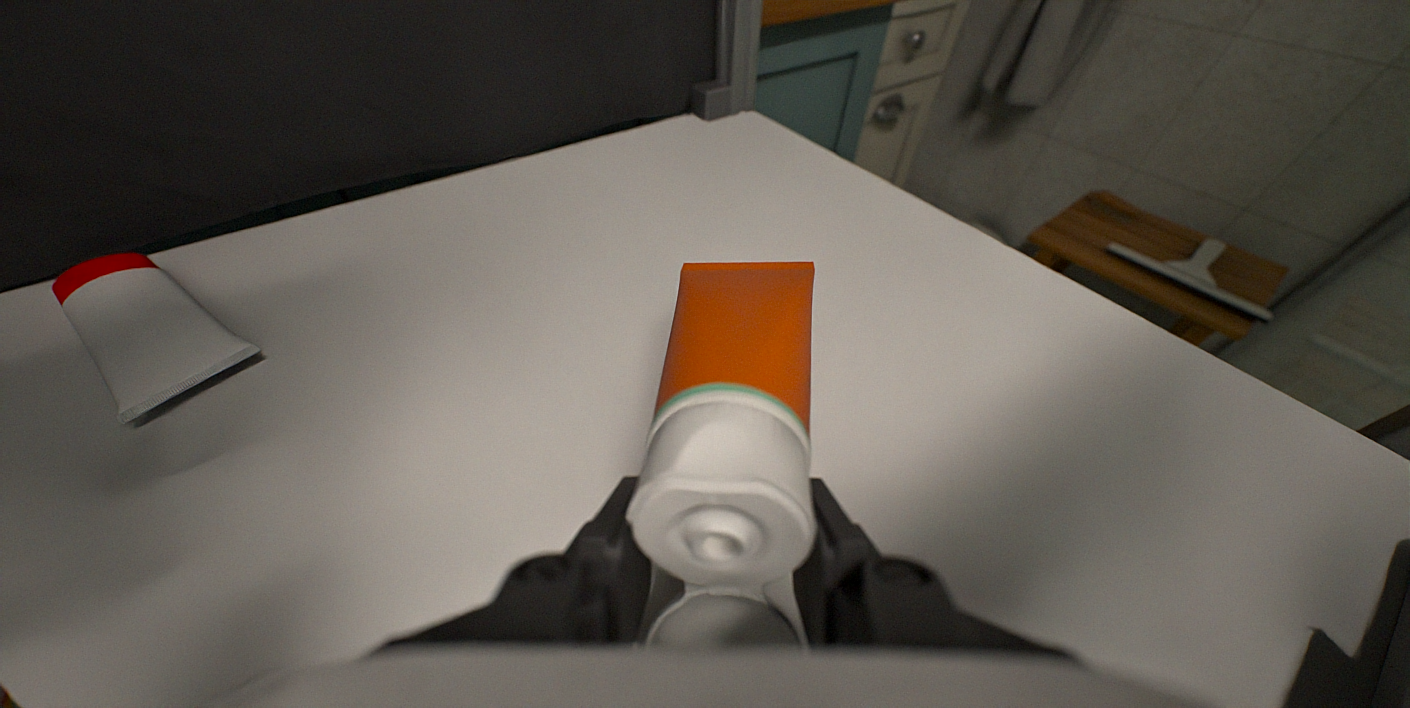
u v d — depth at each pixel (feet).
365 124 1.096
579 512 0.614
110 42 0.815
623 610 0.285
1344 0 2.332
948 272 0.978
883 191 1.202
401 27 1.008
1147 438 0.710
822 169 1.276
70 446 0.665
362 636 0.515
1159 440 0.708
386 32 1.005
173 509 0.606
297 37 0.944
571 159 1.287
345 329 0.831
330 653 0.504
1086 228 3.061
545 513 0.613
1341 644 0.529
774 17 1.706
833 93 2.272
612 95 1.392
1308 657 0.520
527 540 0.589
